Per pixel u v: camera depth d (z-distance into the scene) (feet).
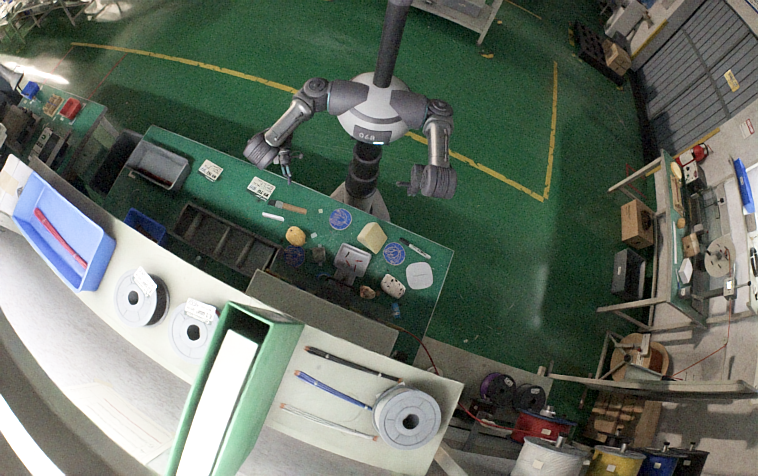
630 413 4.901
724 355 3.105
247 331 1.085
